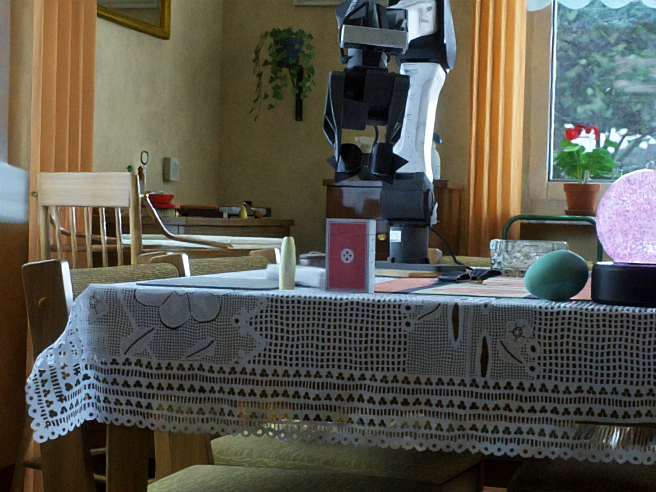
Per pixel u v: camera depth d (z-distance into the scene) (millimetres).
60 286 1791
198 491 1933
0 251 3923
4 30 3906
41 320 1798
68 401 1689
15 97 3980
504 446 1584
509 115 5204
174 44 5157
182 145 5268
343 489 1986
